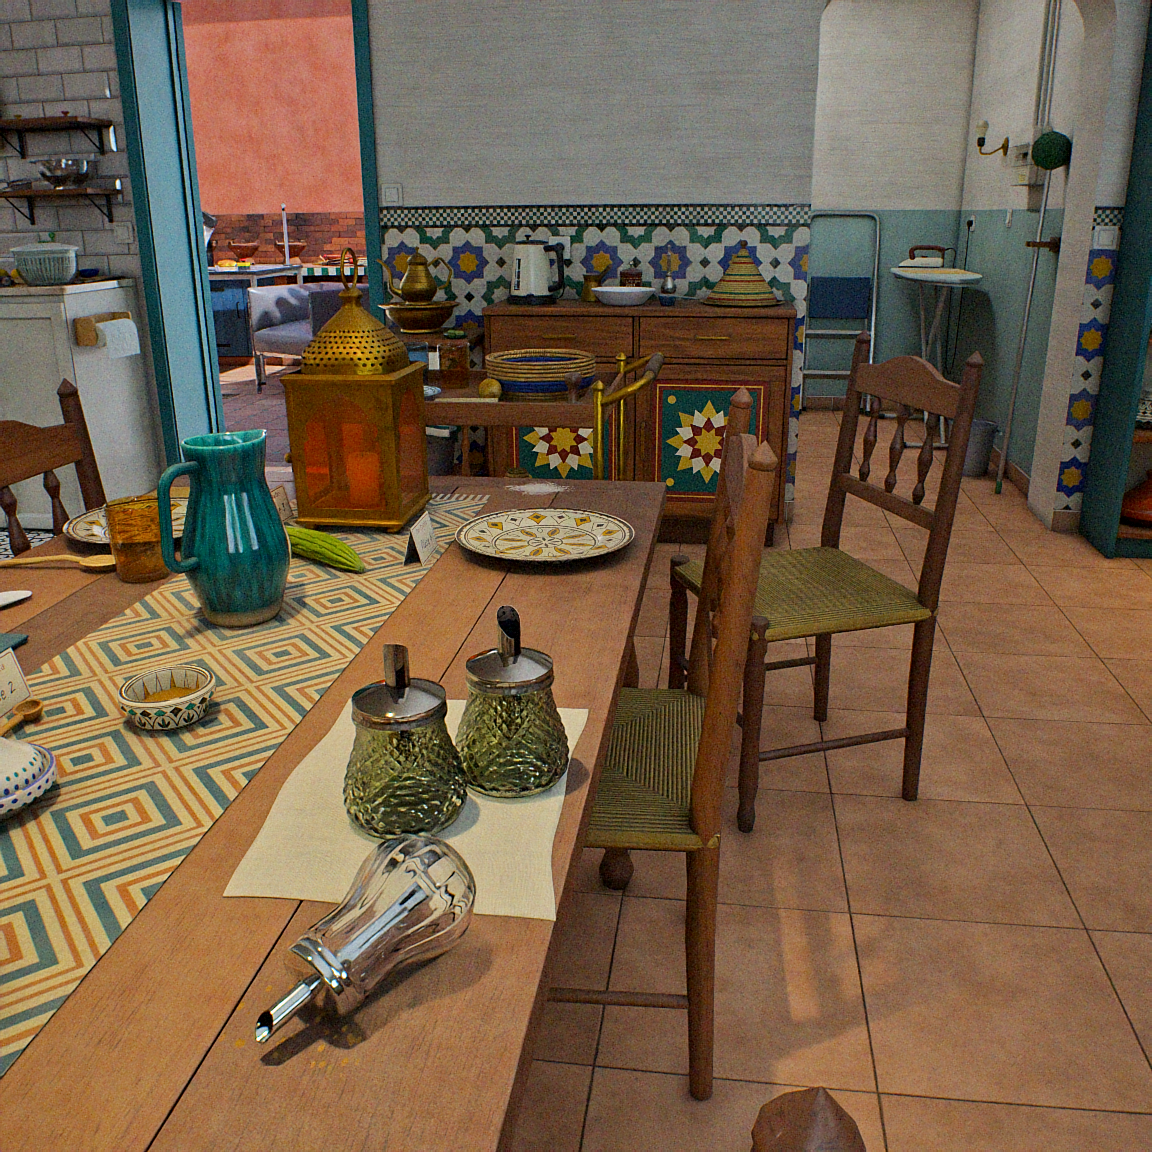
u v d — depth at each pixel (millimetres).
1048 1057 1474
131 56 3877
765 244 3777
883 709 2545
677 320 3521
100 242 4140
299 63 8283
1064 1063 1462
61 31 3882
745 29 3552
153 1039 556
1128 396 3481
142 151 3993
